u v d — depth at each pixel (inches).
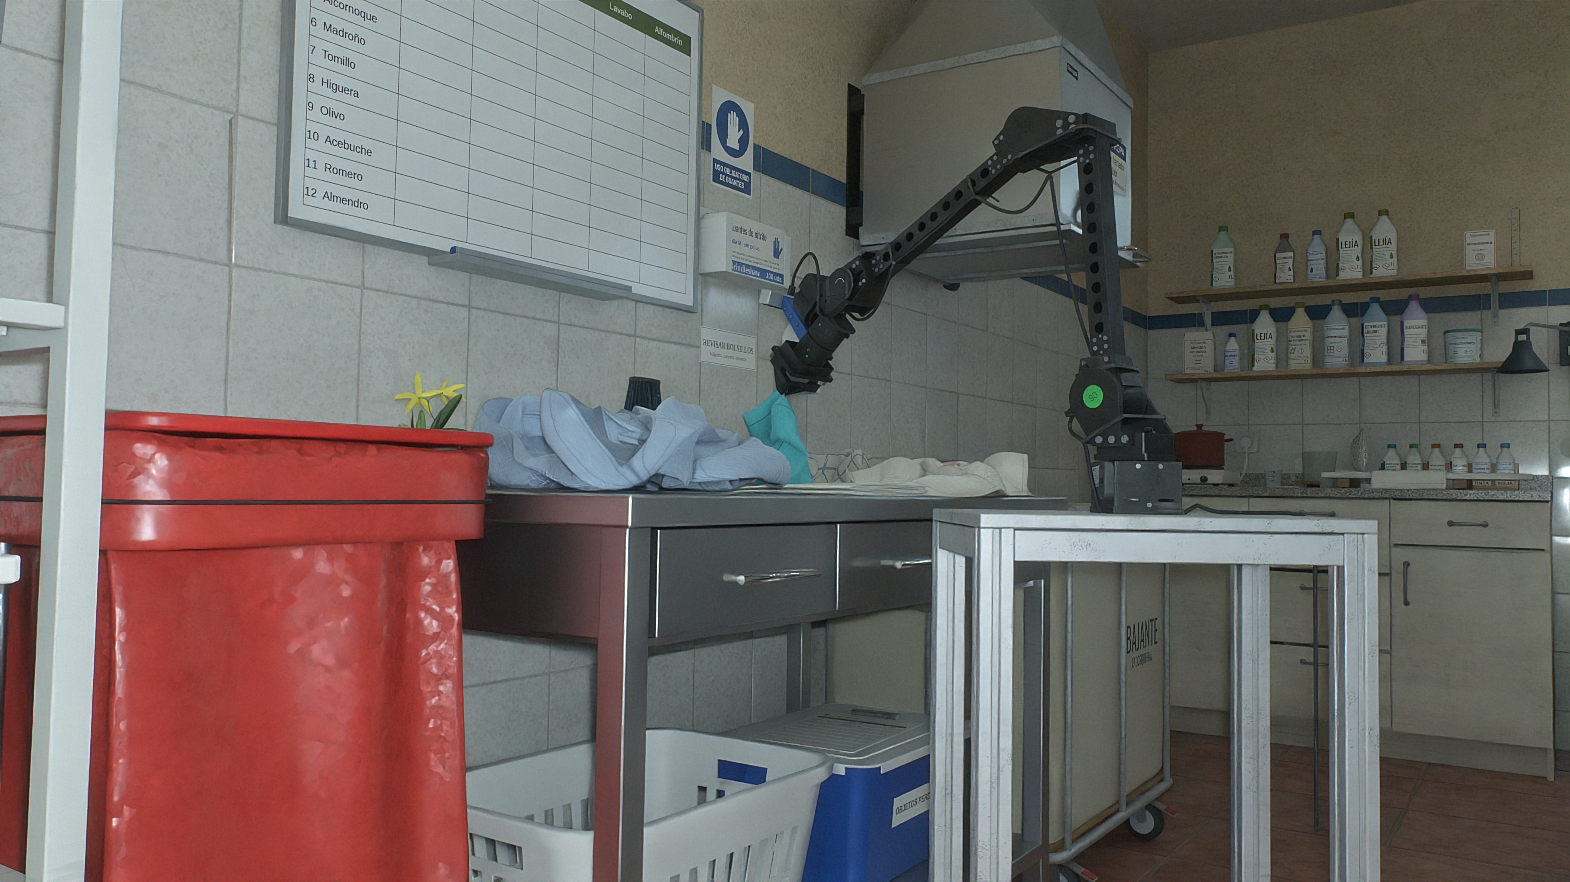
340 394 66.71
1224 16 182.29
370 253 68.49
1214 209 190.75
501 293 76.91
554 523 50.94
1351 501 156.86
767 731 83.70
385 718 47.28
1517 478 149.86
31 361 53.29
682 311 92.67
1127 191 117.58
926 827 83.32
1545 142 166.03
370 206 67.97
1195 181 192.64
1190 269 192.39
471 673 74.42
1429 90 174.42
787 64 105.68
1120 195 115.70
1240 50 189.71
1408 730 151.85
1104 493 57.68
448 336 73.21
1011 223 104.07
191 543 39.35
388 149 69.06
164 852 39.55
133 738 39.00
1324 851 113.74
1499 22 169.86
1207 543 53.54
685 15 92.68
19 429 41.86
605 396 85.13
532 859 56.52
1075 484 166.34
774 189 103.70
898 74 111.15
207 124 60.34
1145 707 113.62
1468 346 164.62
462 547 56.14
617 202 85.74
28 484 40.25
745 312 99.81
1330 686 54.83
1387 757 155.39
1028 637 89.73
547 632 52.81
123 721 38.81
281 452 42.19
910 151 110.21
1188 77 194.10
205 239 60.19
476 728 74.70
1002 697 52.67
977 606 53.17
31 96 53.42
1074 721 97.21
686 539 53.00
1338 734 54.31
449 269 73.34
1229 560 53.56
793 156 106.32
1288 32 185.79
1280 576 161.28
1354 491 155.82
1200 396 190.53
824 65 110.99
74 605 35.27
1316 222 182.14
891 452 121.11
